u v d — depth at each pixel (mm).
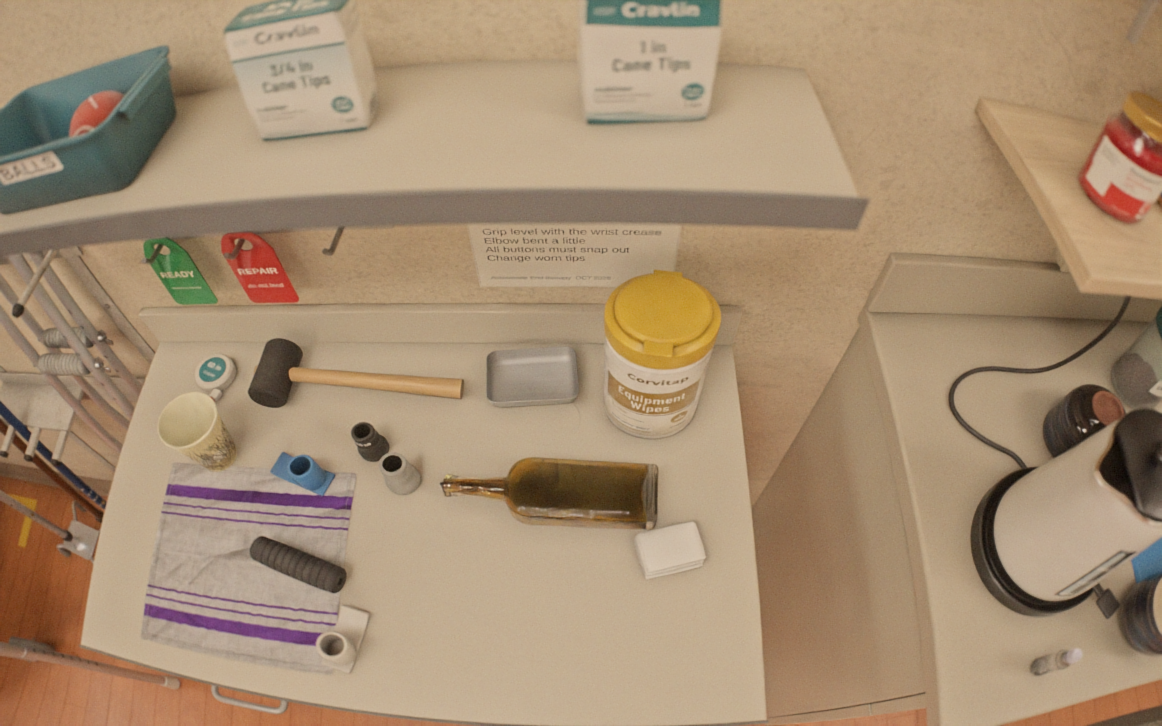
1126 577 572
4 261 688
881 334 773
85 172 402
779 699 1092
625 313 636
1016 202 640
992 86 514
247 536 692
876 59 506
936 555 609
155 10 431
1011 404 714
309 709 1253
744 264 746
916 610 627
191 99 509
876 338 770
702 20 391
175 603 634
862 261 736
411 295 796
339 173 432
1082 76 482
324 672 606
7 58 434
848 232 696
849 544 846
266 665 604
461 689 606
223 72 506
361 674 609
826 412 971
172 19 444
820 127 467
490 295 797
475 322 818
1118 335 778
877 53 501
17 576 1345
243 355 843
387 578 675
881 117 561
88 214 421
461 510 724
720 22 393
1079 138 500
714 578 680
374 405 802
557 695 605
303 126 448
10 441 925
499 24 490
